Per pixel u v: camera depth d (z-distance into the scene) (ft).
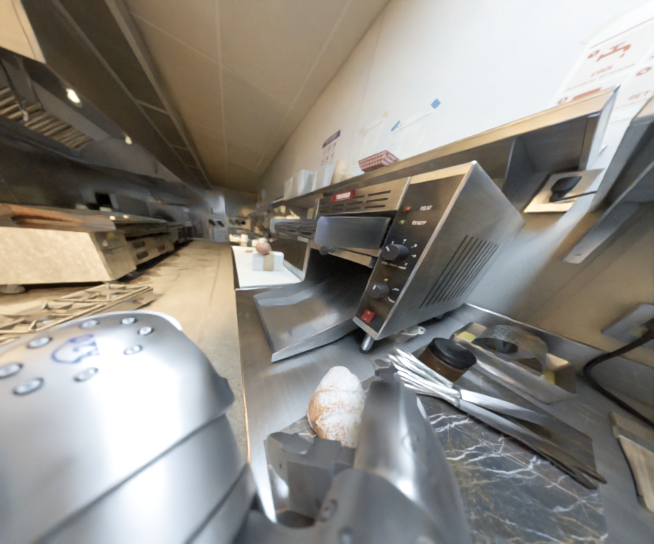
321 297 1.680
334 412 0.608
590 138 0.879
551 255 1.363
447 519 0.216
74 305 3.699
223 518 0.168
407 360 1.041
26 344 0.219
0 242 4.142
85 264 5.079
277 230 1.357
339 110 3.716
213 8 2.869
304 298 1.727
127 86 4.127
